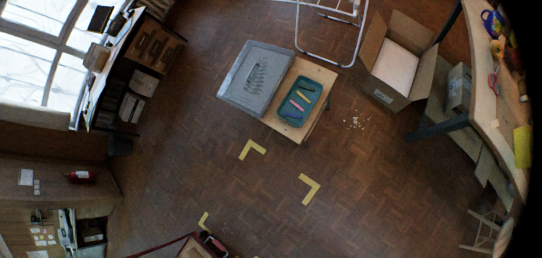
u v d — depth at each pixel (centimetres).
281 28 128.4
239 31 149.5
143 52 150.1
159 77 200.9
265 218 116.7
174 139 170.7
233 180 133.2
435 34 55.3
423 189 63.0
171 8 217.1
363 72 93.9
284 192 113.1
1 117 71.1
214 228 135.8
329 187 98.9
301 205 106.0
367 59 67.7
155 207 175.8
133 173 204.8
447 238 39.2
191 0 202.0
